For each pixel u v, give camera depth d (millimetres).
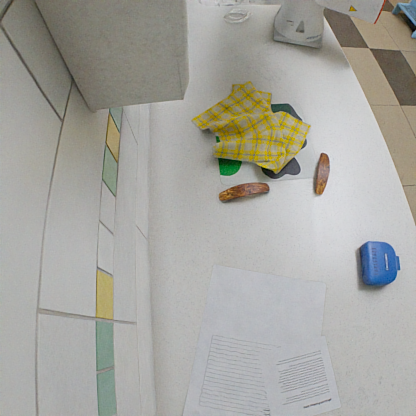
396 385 433
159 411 433
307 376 448
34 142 183
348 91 699
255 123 628
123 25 204
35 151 184
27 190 172
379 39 2086
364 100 687
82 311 233
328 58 750
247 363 462
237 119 616
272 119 615
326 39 786
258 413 428
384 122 1727
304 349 467
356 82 713
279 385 445
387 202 574
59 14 185
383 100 1805
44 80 195
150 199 586
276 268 527
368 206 571
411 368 443
